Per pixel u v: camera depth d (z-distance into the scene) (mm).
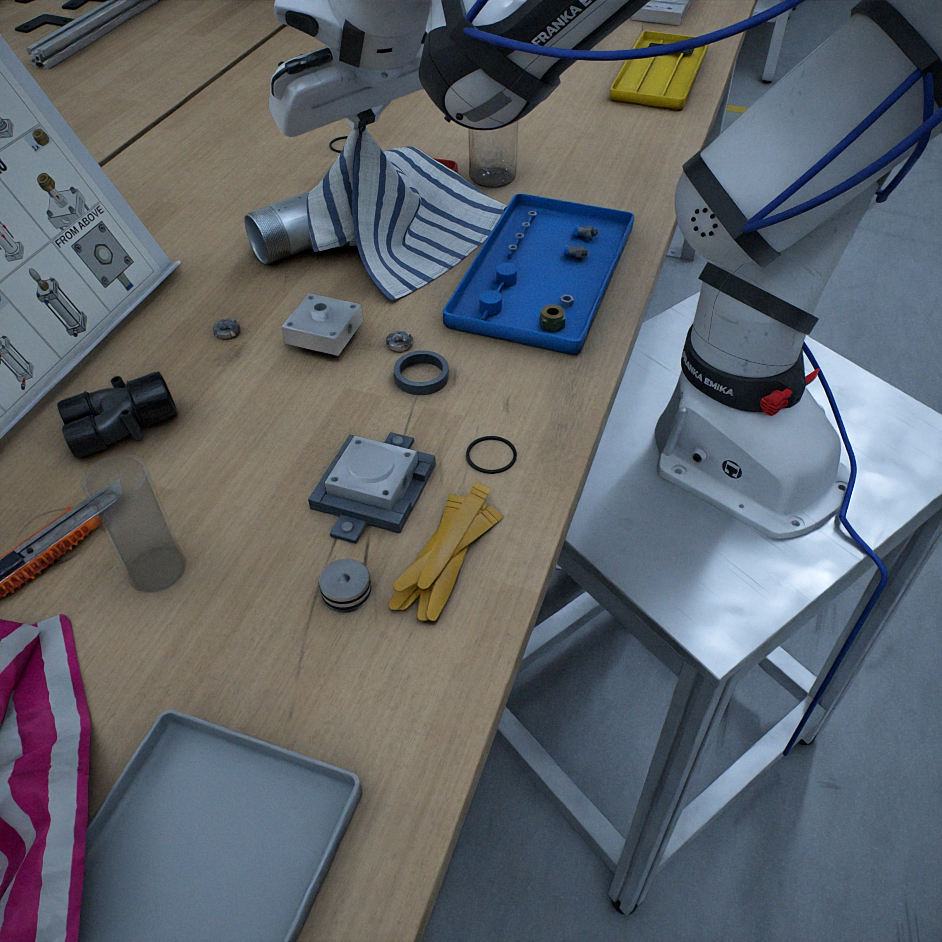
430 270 985
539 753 1349
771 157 661
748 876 1354
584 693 1572
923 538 1081
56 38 1384
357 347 893
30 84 860
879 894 1335
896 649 1630
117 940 511
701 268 2491
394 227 987
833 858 1372
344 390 848
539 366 871
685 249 2497
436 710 614
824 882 1348
